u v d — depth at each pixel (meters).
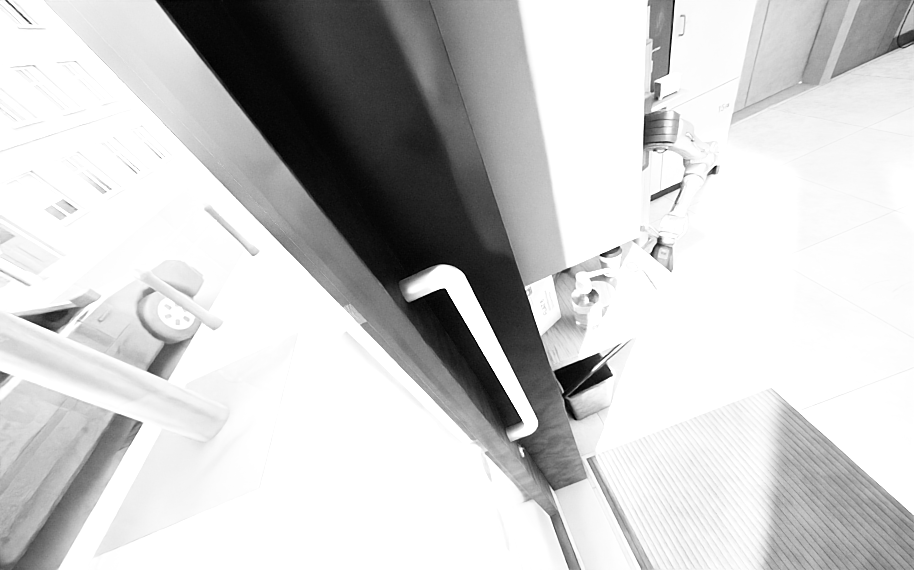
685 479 1.137
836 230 1.566
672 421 1.272
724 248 1.729
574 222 0.567
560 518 1.044
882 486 0.961
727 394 1.268
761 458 1.102
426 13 0.260
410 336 0.349
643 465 1.209
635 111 0.462
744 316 1.448
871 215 1.552
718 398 1.270
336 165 0.319
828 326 1.300
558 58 0.398
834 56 2.267
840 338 1.257
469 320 0.403
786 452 1.089
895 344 1.182
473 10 0.350
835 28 2.168
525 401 0.581
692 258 1.760
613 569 1.049
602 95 0.438
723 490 1.082
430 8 0.258
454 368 0.447
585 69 0.412
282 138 0.225
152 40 0.163
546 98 0.425
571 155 0.484
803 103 2.311
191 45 0.168
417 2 0.254
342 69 0.271
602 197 0.546
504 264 0.450
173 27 0.162
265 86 0.235
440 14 0.346
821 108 2.204
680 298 0.821
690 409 1.280
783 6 2.114
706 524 1.042
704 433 1.207
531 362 0.627
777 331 1.357
